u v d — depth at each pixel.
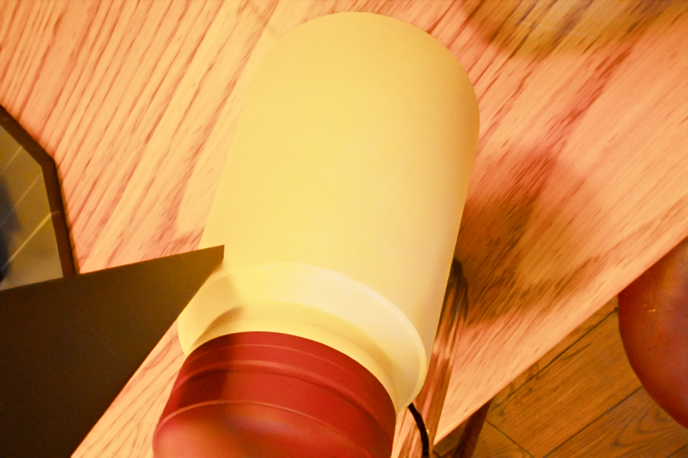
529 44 0.254
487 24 0.256
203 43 0.294
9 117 0.340
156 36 0.299
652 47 0.242
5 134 0.335
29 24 0.316
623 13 0.241
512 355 0.313
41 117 0.337
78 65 0.318
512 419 1.652
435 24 0.261
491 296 0.303
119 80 0.314
